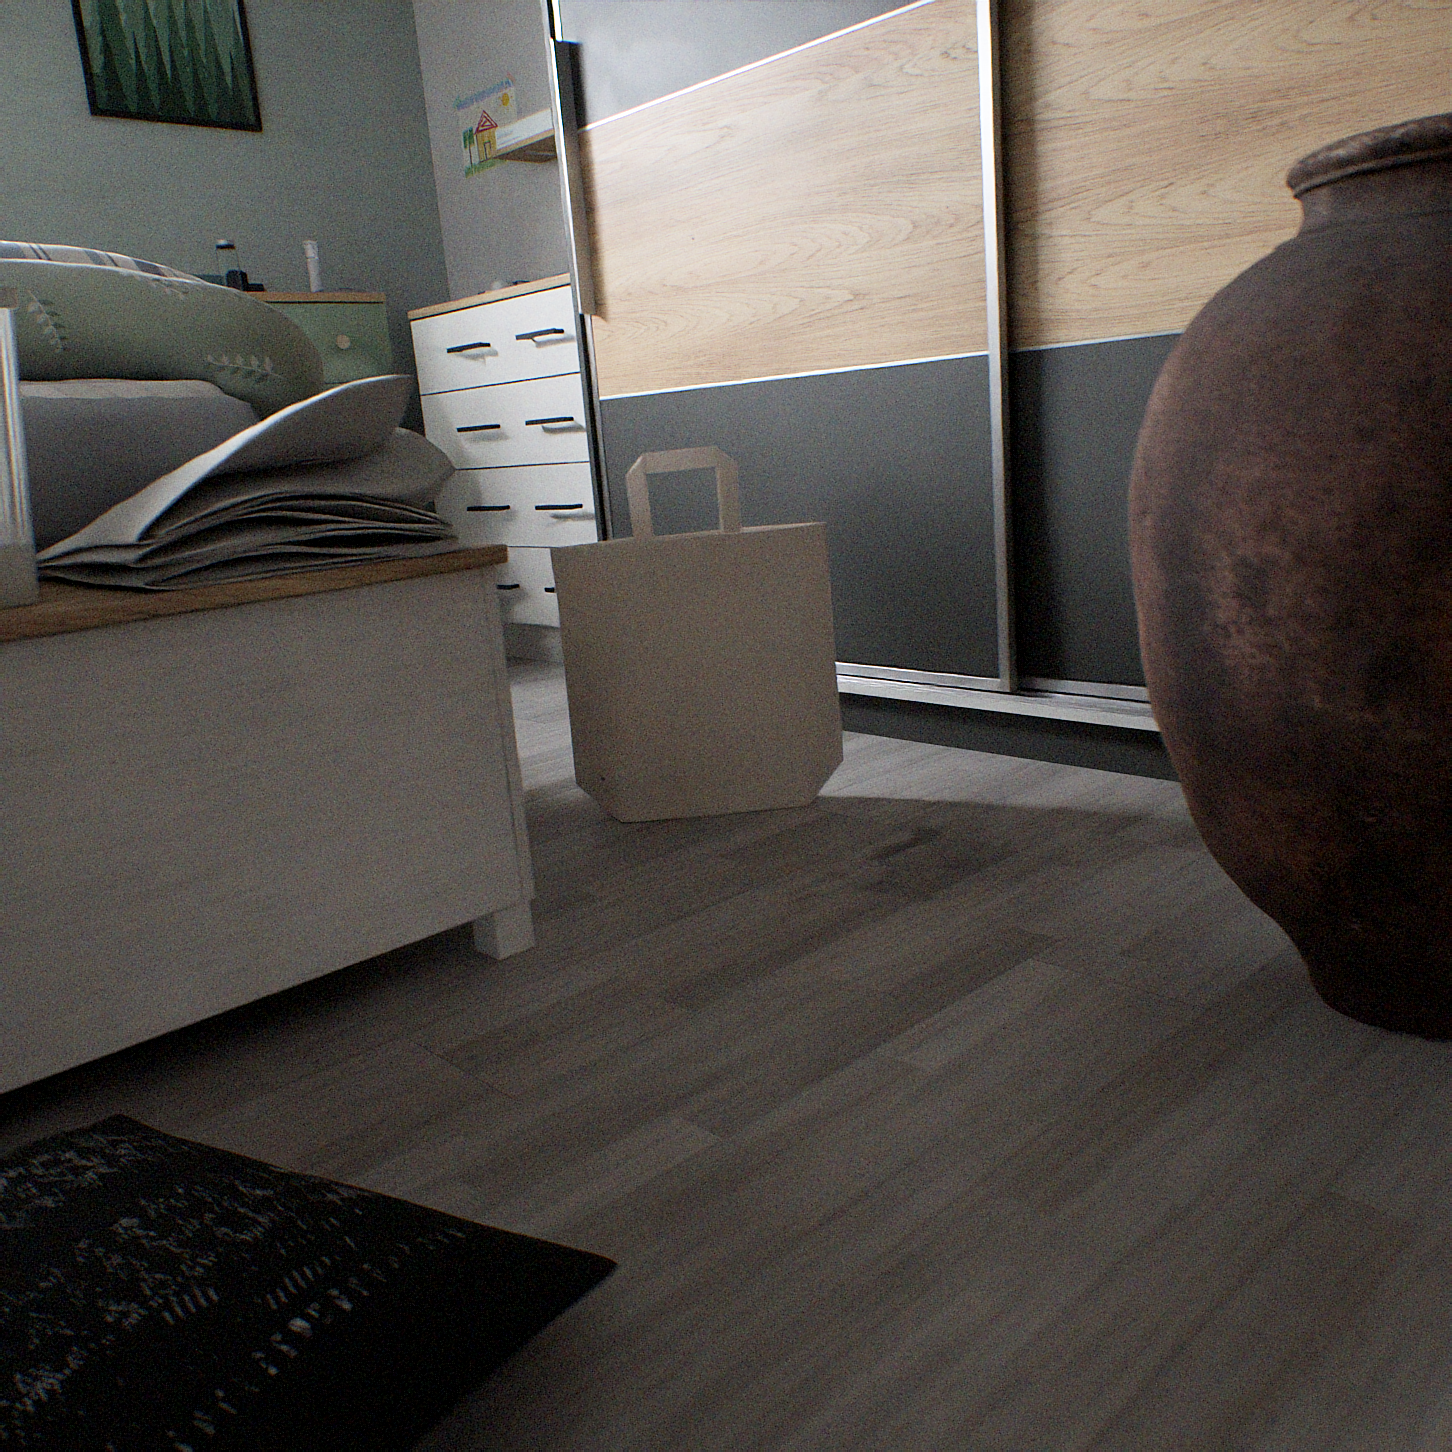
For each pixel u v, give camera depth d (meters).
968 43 1.829
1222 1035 1.129
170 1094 1.183
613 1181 0.986
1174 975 1.252
